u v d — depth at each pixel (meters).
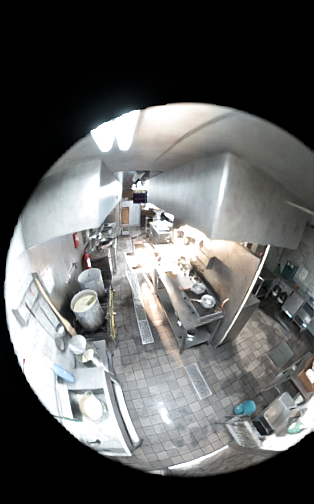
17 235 0.329
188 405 1.477
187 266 2.411
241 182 0.588
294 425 0.479
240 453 0.618
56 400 0.470
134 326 2.406
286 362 2.090
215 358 2.152
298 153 0.174
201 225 0.843
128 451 0.438
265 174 0.579
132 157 0.616
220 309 1.791
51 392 0.469
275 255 3.351
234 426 0.908
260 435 0.781
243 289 1.498
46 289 0.916
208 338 2.236
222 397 1.607
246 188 0.624
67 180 0.450
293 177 0.418
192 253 2.494
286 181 0.545
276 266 3.754
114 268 3.746
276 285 3.629
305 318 2.600
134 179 1.892
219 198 0.625
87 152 0.296
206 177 0.665
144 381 1.666
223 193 0.609
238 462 0.440
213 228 0.739
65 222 0.653
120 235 6.029
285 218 0.910
